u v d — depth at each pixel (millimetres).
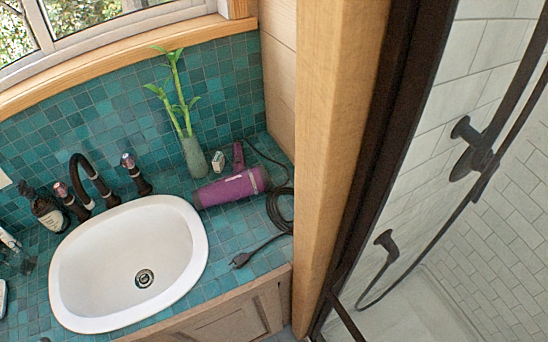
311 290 609
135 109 651
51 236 662
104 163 701
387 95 222
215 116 797
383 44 200
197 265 614
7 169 536
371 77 225
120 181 770
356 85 224
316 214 362
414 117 215
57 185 602
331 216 376
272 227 693
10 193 578
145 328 521
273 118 840
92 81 544
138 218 746
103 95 581
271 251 650
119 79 579
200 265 614
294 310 885
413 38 181
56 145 587
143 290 710
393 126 241
